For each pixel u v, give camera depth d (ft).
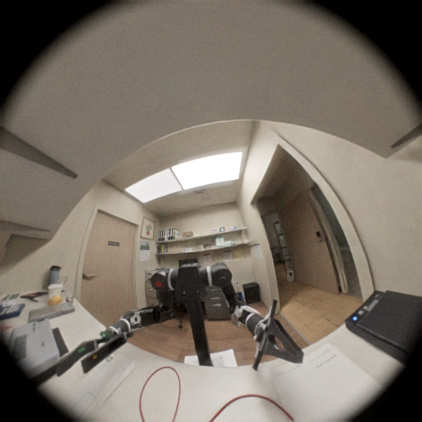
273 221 11.820
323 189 0.890
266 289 3.596
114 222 3.576
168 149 2.802
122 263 3.572
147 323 0.604
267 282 3.524
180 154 3.156
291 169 4.253
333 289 1.839
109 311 1.874
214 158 3.641
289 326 1.699
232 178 5.078
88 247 2.003
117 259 3.334
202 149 3.123
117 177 3.081
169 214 8.339
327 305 1.542
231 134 2.586
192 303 0.952
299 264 4.450
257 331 0.388
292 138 1.138
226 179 5.118
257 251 4.719
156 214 7.638
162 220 8.367
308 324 1.369
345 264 2.816
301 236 4.320
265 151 2.214
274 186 6.073
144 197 5.203
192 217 7.943
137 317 0.562
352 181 0.434
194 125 0.208
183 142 2.682
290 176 4.717
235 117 0.191
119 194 3.830
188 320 3.289
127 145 0.197
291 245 5.349
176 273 1.094
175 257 6.832
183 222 7.900
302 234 4.225
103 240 2.782
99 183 2.547
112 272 2.826
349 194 0.509
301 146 1.034
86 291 1.400
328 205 5.080
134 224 4.992
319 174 0.887
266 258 3.754
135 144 0.207
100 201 2.660
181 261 5.947
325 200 5.320
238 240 6.632
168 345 1.680
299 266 4.433
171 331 2.422
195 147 2.986
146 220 6.156
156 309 0.849
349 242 0.544
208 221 7.572
